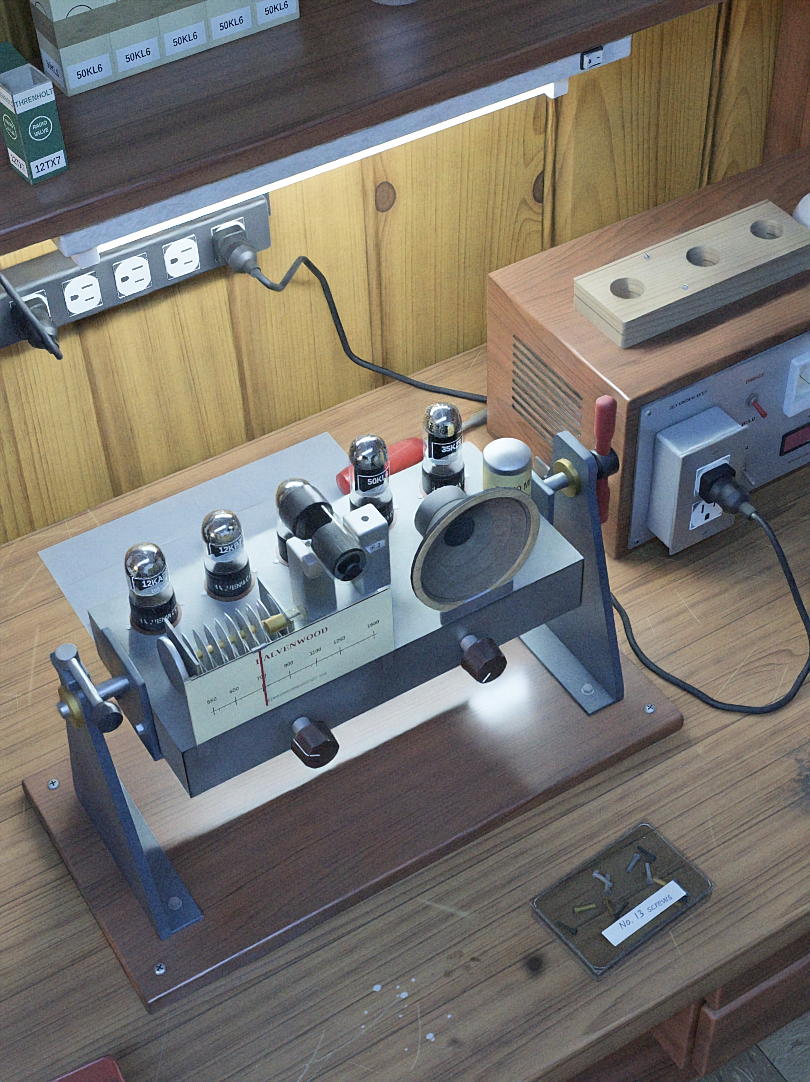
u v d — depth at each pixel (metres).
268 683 1.084
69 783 1.295
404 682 1.172
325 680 1.115
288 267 1.520
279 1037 1.159
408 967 1.195
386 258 1.583
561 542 1.209
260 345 1.563
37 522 1.544
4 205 1.114
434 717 1.330
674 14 1.298
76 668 1.062
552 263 1.470
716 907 1.222
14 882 1.255
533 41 1.246
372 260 1.572
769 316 1.409
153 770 1.302
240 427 1.610
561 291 1.441
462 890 1.238
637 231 1.500
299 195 1.476
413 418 1.612
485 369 1.660
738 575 1.454
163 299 1.465
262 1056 1.150
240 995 1.183
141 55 1.222
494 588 1.163
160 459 1.579
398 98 1.203
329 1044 1.154
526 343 1.450
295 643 1.074
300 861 1.239
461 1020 1.164
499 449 1.166
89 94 1.211
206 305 1.495
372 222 1.542
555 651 1.370
